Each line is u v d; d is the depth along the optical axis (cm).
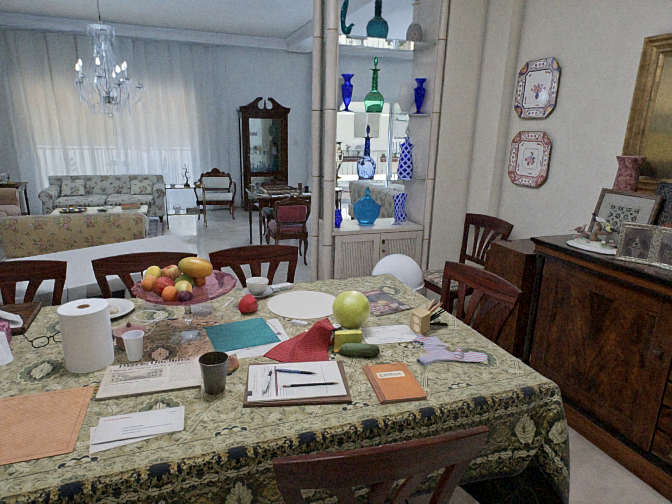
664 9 237.5
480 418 138.7
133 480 106.1
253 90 831.5
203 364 134.7
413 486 108.2
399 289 232.0
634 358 216.5
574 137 293.2
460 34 344.5
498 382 149.1
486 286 213.6
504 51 332.7
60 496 101.3
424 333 183.3
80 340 146.1
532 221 331.6
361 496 130.5
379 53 869.9
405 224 384.3
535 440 145.6
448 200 379.4
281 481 95.3
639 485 210.9
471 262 386.2
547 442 146.2
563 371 256.6
